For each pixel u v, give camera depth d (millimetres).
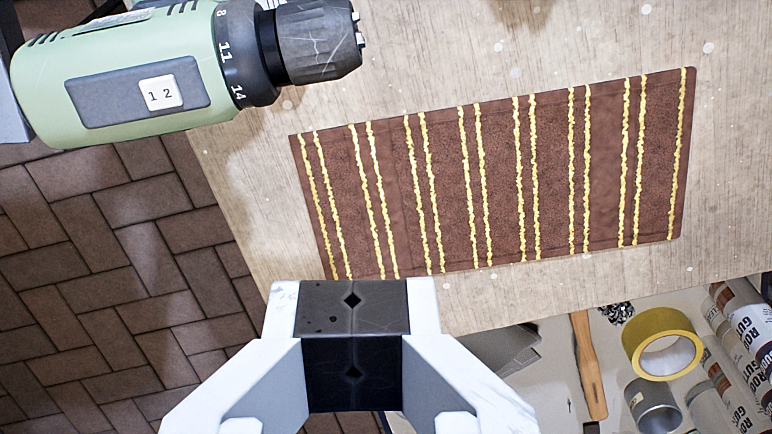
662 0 540
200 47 329
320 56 340
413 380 106
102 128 350
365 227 649
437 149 604
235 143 602
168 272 1771
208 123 358
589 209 643
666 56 566
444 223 649
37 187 1629
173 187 1632
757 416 857
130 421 2084
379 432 2139
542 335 980
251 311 1851
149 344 1910
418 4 538
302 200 636
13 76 338
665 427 1018
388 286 116
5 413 2051
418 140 599
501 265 683
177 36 328
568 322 967
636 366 951
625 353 1003
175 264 1759
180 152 1580
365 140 598
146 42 330
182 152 1581
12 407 2037
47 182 1617
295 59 340
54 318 1850
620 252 677
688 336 922
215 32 333
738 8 545
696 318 968
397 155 606
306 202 631
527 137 600
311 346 107
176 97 332
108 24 342
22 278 1772
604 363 1013
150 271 1768
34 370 1955
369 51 558
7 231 1692
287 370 104
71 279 1783
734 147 615
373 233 653
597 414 1005
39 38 355
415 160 610
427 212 641
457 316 719
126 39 332
